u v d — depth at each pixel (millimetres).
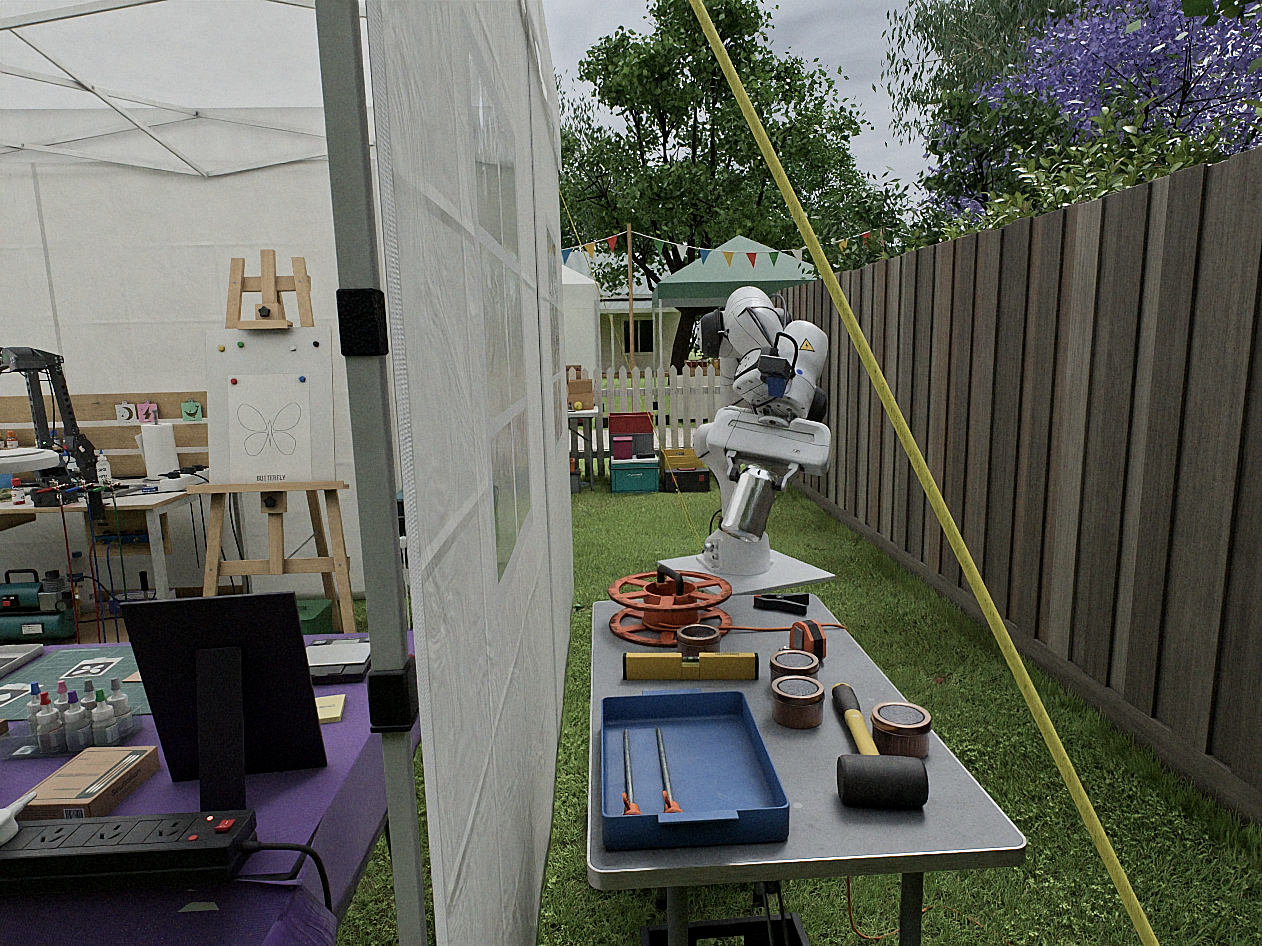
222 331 2873
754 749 1068
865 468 4755
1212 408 2044
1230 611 2022
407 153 657
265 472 2876
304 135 3377
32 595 2874
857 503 4965
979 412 3302
